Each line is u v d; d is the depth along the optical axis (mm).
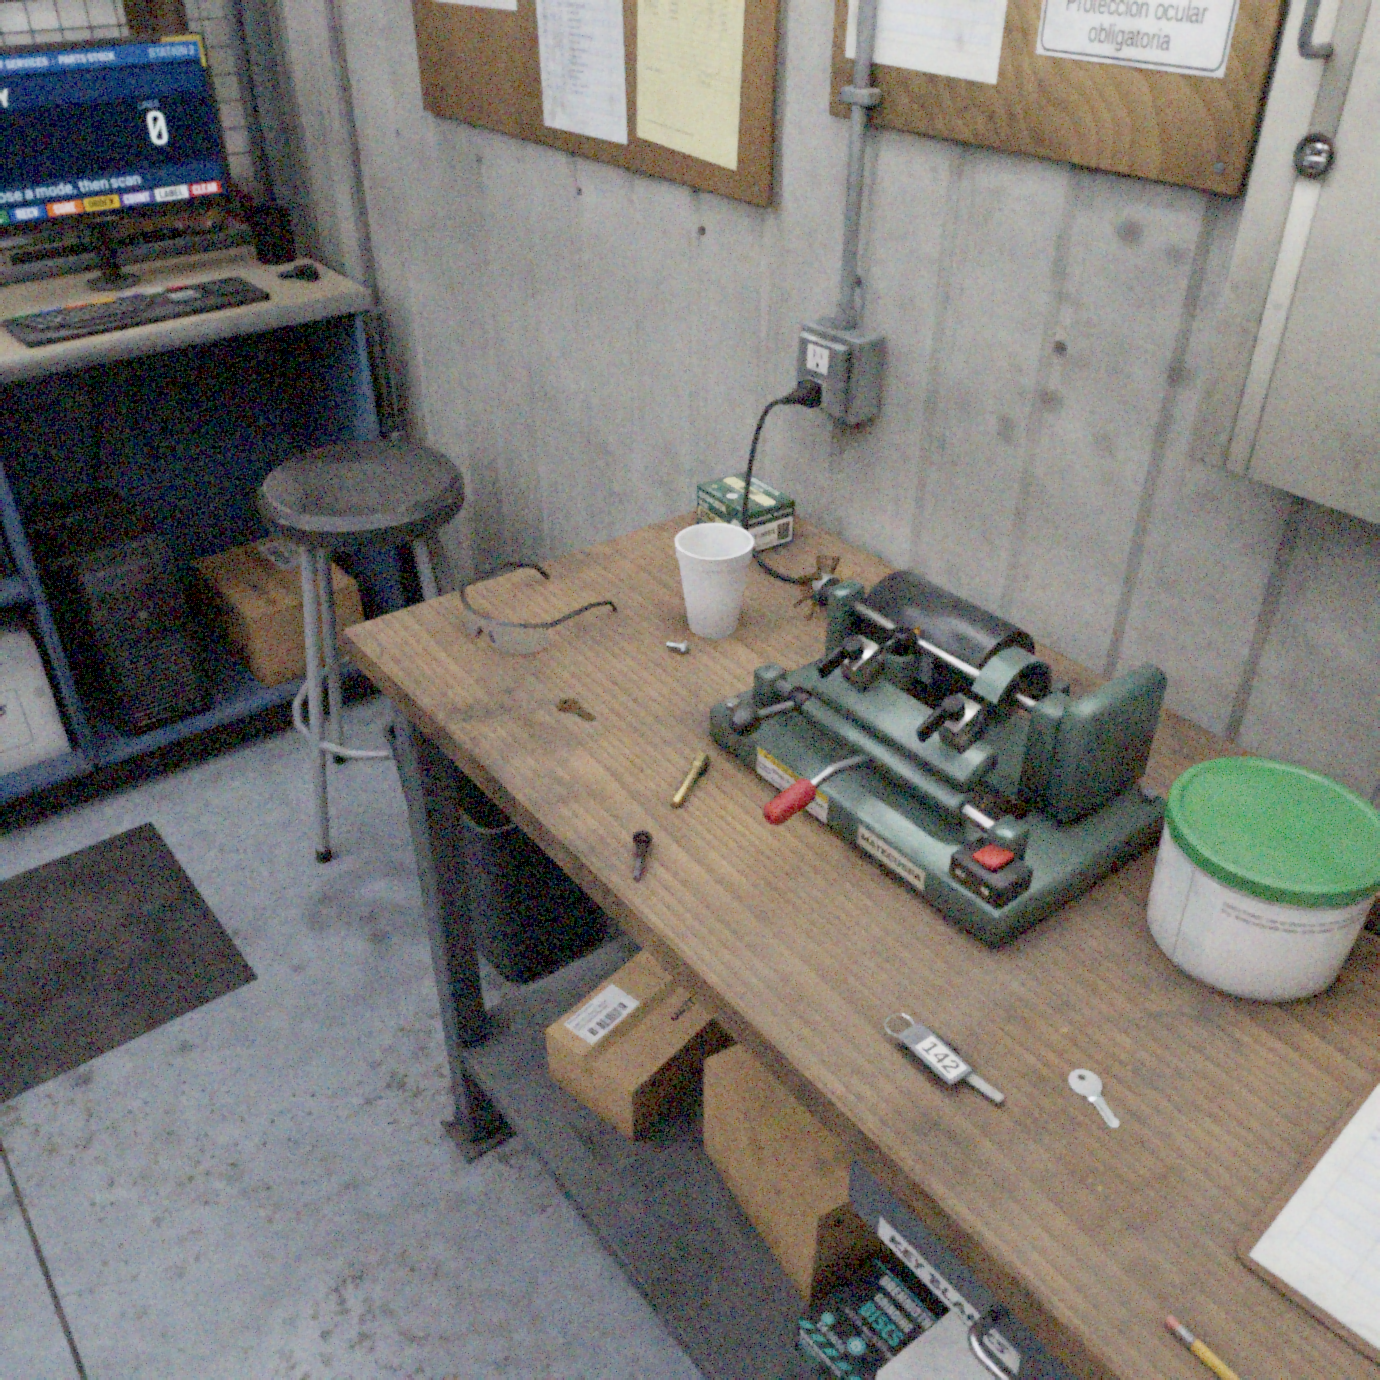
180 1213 1826
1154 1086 913
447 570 2456
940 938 1038
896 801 1122
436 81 2108
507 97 1952
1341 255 950
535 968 2195
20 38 2300
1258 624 1229
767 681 1214
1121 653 1387
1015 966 1012
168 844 2508
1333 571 1148
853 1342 1382
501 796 1232
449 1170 1884
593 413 2090
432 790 1547
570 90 1811
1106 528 1334
